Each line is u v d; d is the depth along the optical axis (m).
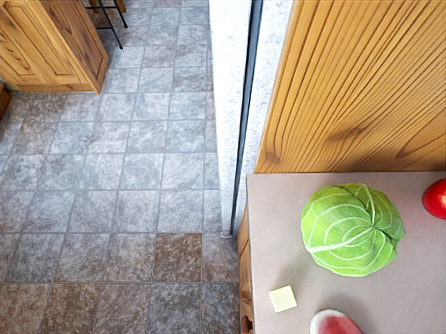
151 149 1.578
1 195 1.459
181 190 1.454
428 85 0.297
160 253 1.303
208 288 1.227
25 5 1.226
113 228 1.364
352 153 0.444
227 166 0.550
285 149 0.431
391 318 0.399
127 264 1.281
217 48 0.286
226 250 1.304
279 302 0.390
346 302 0.410
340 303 0.409
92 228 1.365
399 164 0.484
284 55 0.259
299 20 0.225
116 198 1.439
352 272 0.362
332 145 0.419
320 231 0.364
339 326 0.381
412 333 0.390
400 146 0.423
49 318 1.182
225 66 0.305
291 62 0.266
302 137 0.397
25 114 1.719
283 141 0.408
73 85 1.752
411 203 0.481
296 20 0.224
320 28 0.231
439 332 0.390
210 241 1.326
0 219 1.396
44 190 1.469
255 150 0.488
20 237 1.351
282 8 0.242
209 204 1.415
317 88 0.301
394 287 0.418
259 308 0.408
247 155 0.506
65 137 1.630
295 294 0.416
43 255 1.307
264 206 0.483
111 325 1.164
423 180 0.501
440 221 0.465
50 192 1.462
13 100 1.775
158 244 1.323
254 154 0.502
